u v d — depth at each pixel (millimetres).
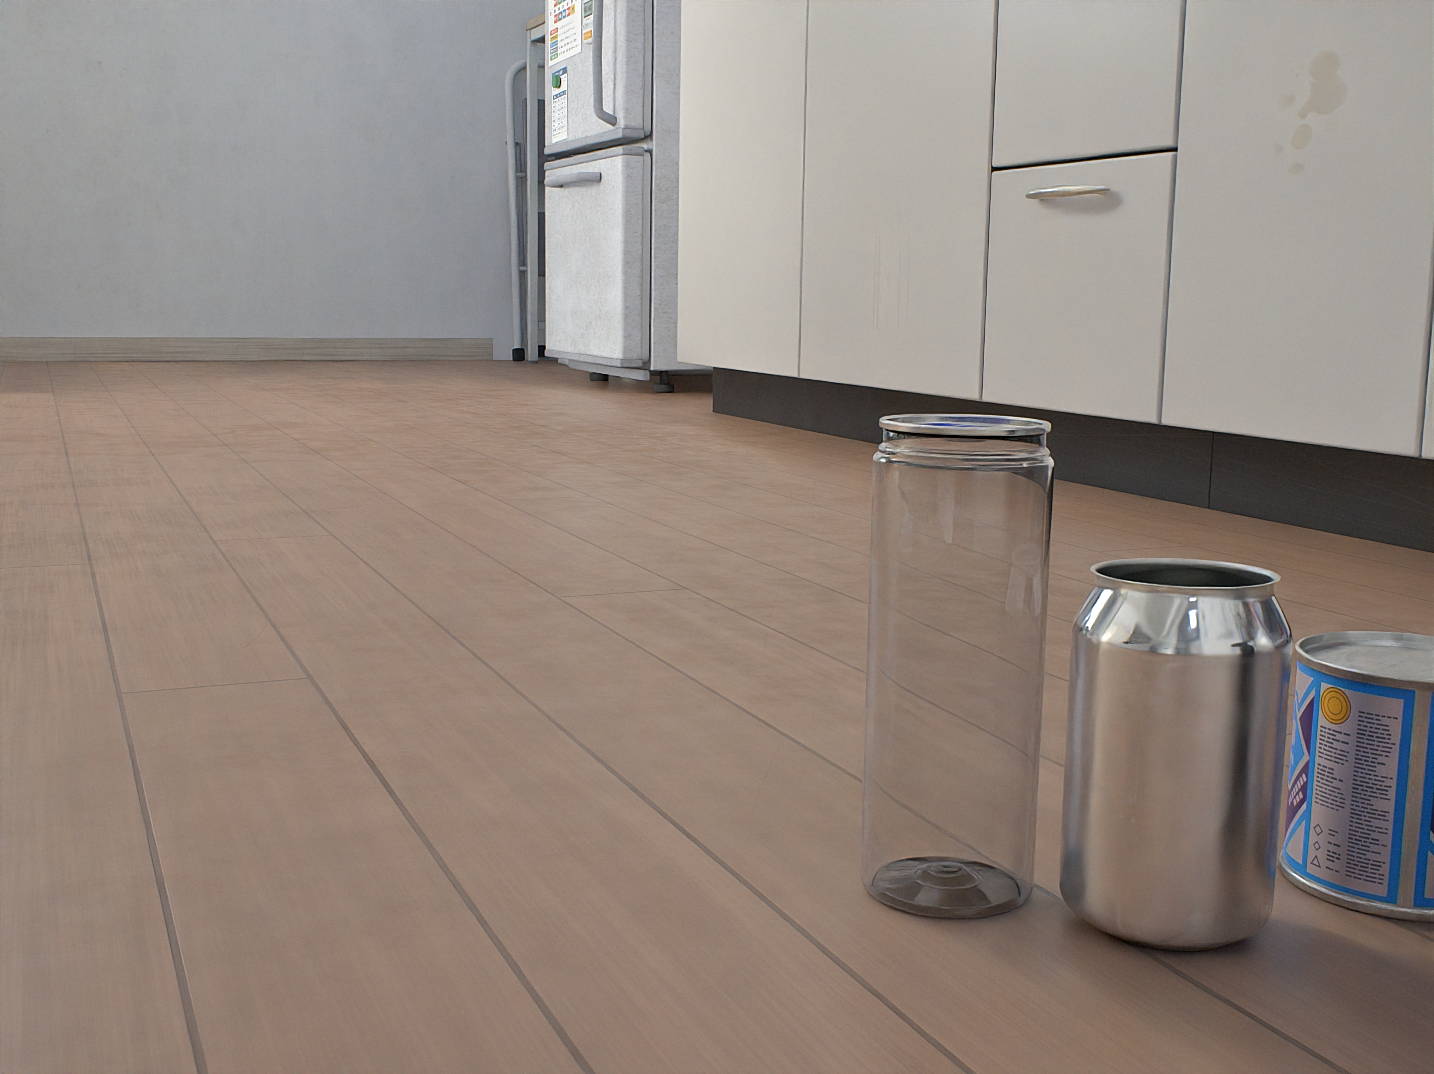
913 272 1842
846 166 1980
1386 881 510
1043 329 1611
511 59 4157
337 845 562
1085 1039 424
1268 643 463
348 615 951
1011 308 1662
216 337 3959
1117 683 469
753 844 569
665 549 1210
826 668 837
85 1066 401
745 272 2273
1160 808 467
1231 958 478
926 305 1819
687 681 804
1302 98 1271
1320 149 1256
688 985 453
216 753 669
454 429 2188
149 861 543
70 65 3743
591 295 3081
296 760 661
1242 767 464
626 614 967
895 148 1866
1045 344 1609
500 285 4236
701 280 2423
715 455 1901
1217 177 1366
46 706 738
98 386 2949
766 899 518
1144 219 1457
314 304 4049
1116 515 1438
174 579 1057
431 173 4118
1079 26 1533
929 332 1816
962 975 463
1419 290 1173
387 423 2265
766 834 580
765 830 584
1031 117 1613
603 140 2974
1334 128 1241
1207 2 1367
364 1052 411
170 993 443
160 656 840
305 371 3559
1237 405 1356
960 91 1732
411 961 466
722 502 1483
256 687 779
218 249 3937
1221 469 1472
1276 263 1306
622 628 927
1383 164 1198
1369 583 1114
